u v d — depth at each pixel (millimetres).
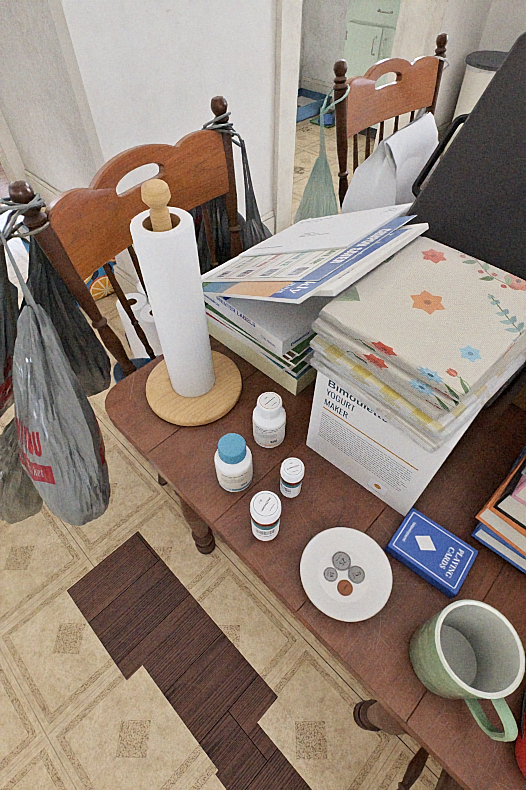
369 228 569
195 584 1197
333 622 476
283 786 921
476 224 552
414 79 1206
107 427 1542
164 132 1481
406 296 459
